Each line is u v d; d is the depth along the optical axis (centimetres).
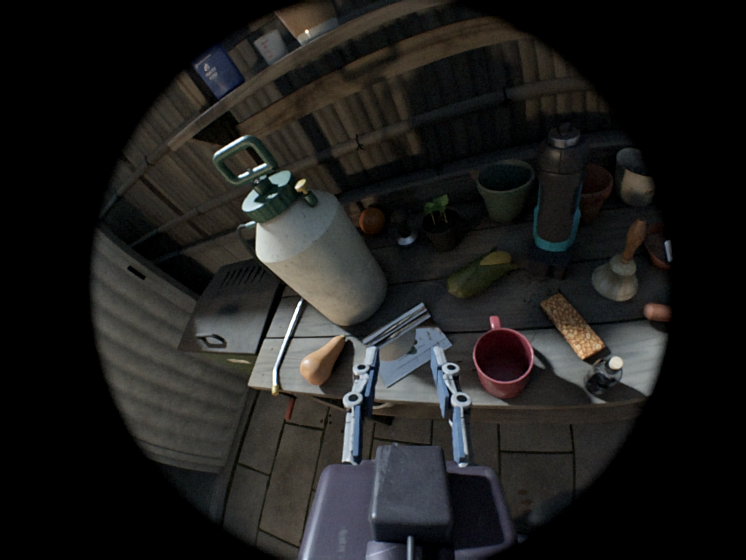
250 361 88.2
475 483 11.2
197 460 127.6
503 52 54.4
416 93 66.4
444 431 112.9
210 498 133.8
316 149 85.5
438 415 91.1
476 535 8.8
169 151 90.0
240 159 64.1
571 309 41.2
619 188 48.0
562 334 40.5
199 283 177.0
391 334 54.4
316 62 62.4
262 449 142.1
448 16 49.4
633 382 32.3
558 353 39.7
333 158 85.6
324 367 50.9
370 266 54.1
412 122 72.2
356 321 58.5
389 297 60.7
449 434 111.3
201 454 131.3
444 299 54.4
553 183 35.6
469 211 66.3
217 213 118.3
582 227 50.4
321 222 41.8
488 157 76.3
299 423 143.3
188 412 130.0
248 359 85.9
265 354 66.2
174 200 114.0
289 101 52.0
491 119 69.0
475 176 62.1
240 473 137.9
